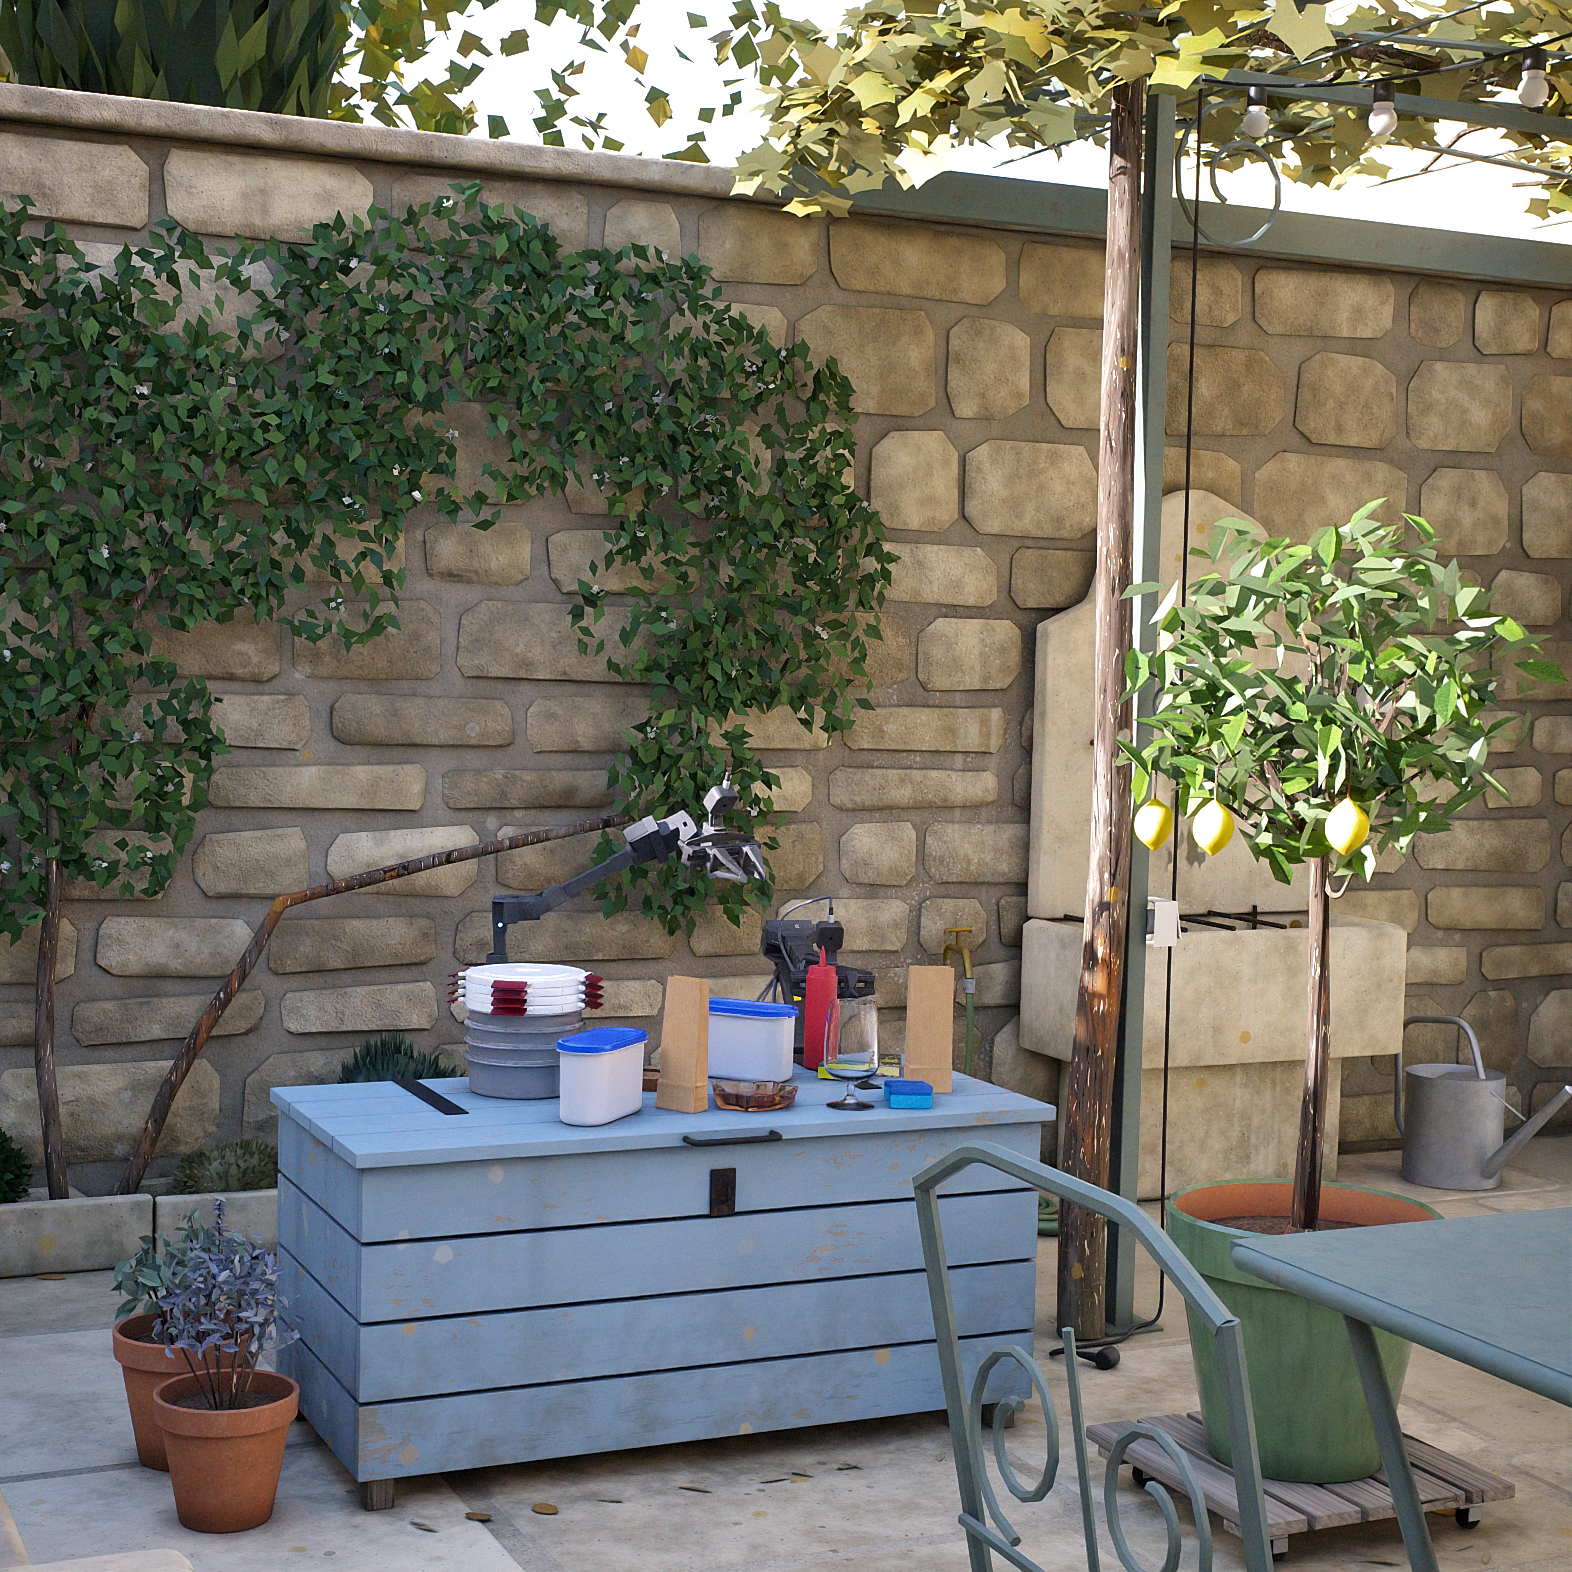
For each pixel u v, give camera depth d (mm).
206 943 4859
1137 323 4305
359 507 4837
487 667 5072
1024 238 5552
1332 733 3207
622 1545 3334
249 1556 3262
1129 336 4288
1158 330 4345
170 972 4837
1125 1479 3651
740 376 5261
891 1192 3735
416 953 5052
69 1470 3584
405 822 5034
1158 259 4335
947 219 5436
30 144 4615
